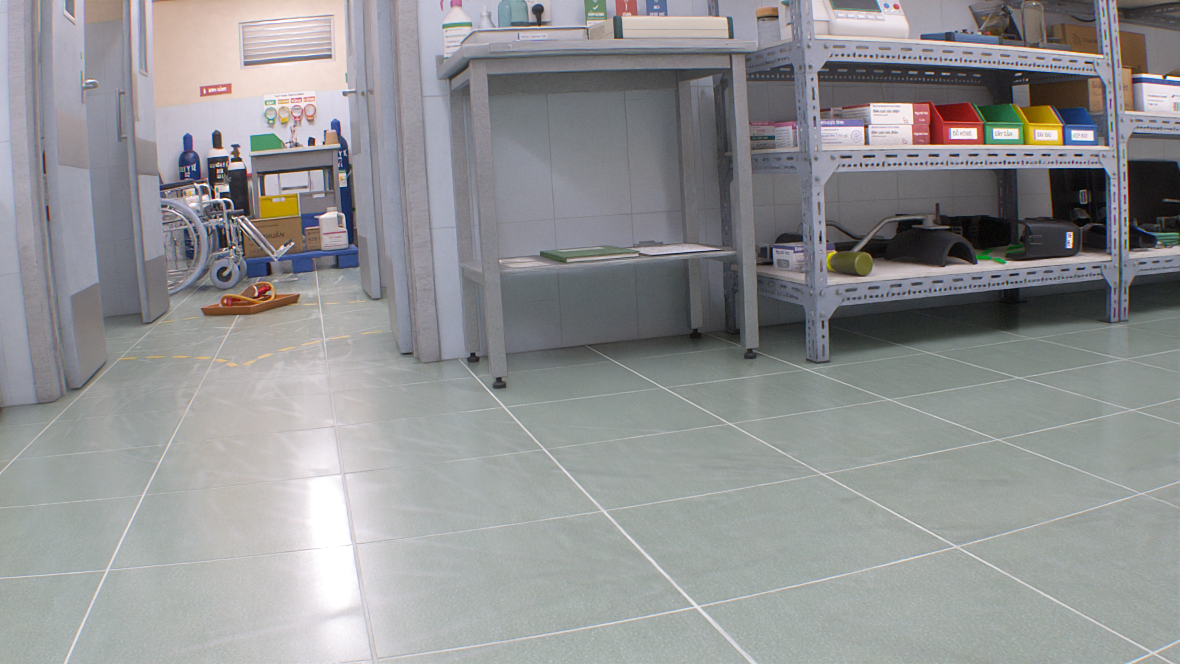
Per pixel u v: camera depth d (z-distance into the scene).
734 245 3.207
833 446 1.840
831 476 1.664
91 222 3.265
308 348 3.381
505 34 2.465
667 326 3.184
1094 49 3.366
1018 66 2.669
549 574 1.331
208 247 6.260
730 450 1.867
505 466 1.856
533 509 1.605
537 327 3.067
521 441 2.027
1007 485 1.525
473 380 2.672
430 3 2.829
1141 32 3.600
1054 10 3.387
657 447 1.923
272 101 9.560
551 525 1.525
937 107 2.881
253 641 1.141
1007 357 2.513
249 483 1.813
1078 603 1.072
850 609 1.147
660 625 1.153
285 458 1.981
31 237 2.589
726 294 3.142
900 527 1.397
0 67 2.492
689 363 2.724
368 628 1.181
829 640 1.073
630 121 3.052
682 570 1.315
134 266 4.893
